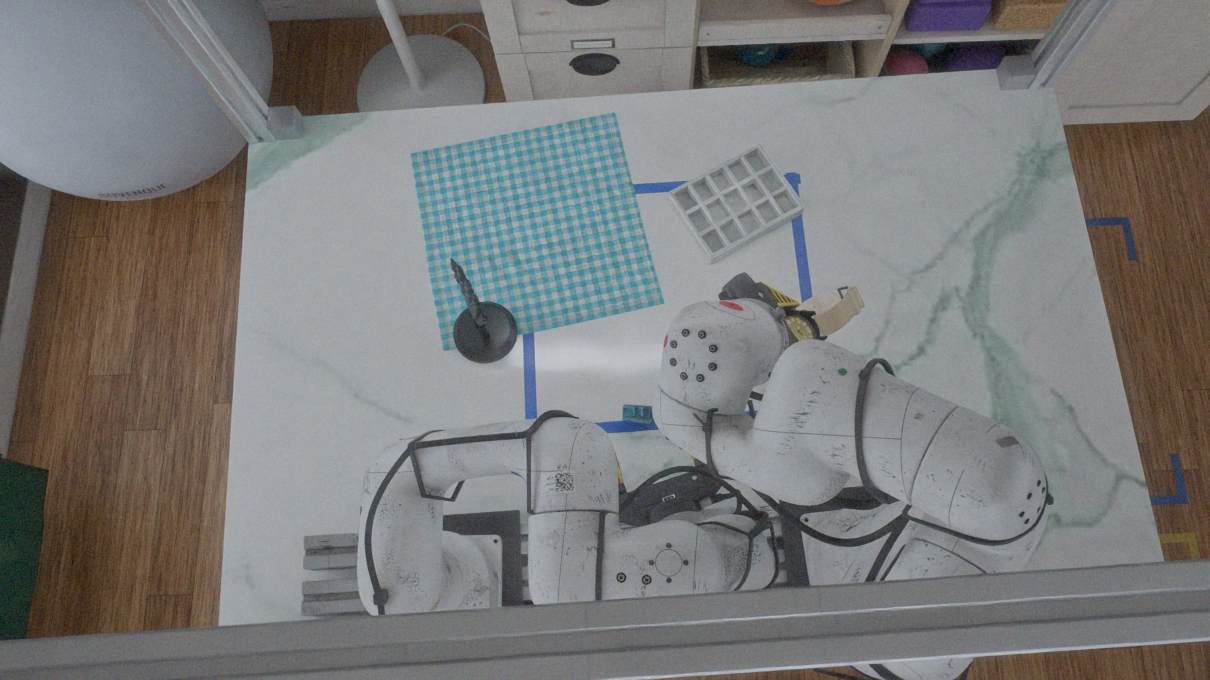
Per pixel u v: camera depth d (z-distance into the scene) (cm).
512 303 129.5
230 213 227.4
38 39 166.7
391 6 202.6
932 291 128.8
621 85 199.9
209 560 202.6
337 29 242.6
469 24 241.6
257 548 120.3
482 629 47.8
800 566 113.6
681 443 74.6
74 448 210.7
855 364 68.0
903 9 179.9
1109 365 125.1
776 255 130.9
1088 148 227.7
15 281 216.5
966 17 184.5
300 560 119.7
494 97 235.6
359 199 134.9
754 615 47.7
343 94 236.8
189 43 114.6
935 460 62.3
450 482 91.0
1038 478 62.2
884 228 131.8
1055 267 129.5
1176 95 210.6
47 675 48.5
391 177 135.8
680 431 74.2
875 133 136.3
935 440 62.7
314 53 240.6
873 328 127.4
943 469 62.0
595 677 47.0
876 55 195.7
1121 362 211.5
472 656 48.3
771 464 69.3
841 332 127.3
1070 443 122.1
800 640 47.3
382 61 237.0
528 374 126.4
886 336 127.0
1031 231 131.2
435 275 131.0
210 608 199.5
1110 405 123.5
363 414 125.3
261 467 123.4
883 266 130.1
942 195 133.1
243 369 127.6
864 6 189.2
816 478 68.5
